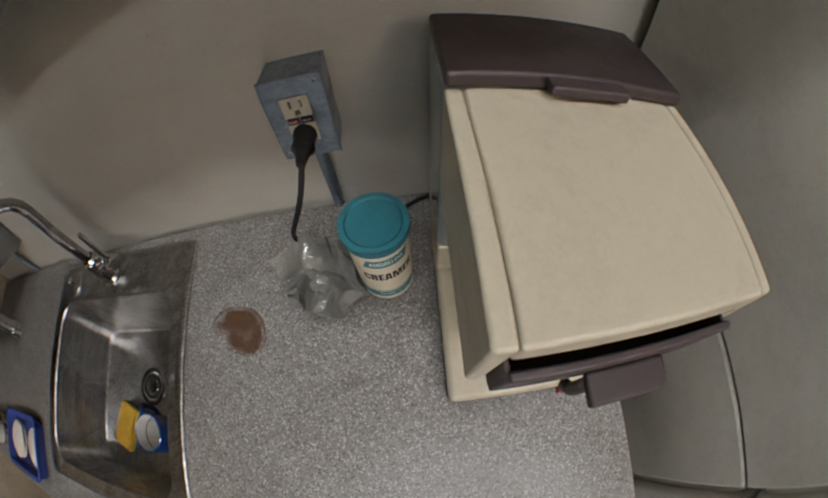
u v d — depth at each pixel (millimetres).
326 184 514
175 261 485
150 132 328
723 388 241
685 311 121
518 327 123
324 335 435
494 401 394
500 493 338
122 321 549
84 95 226
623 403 452
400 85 369
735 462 197
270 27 264
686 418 298
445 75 178
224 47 267
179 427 357
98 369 504
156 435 458
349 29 289
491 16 218
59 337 399
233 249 497
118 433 446
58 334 402
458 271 198
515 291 128
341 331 438
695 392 288
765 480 144
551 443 365
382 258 348
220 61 280
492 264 133
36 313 419
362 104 387
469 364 178
